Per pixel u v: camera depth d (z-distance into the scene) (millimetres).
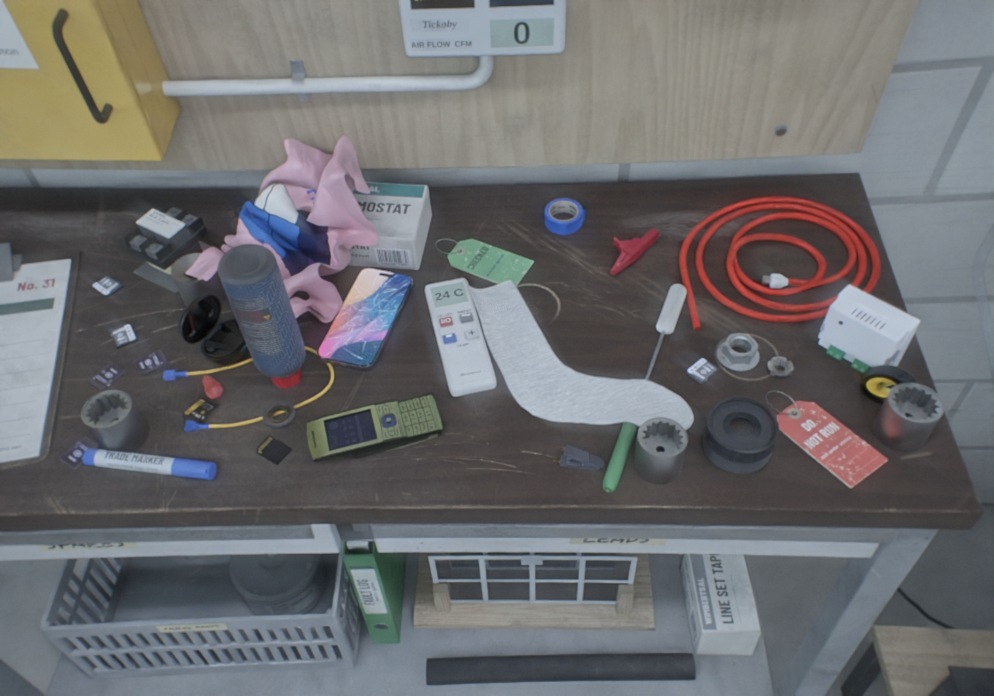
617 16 985
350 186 1098
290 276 1091
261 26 1007
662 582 1547
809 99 1062
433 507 903
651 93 1057
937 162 1207
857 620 1120
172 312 1083
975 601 1742
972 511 876
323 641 1394
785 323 1027
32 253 1149
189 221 1101
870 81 1045
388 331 1034
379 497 912
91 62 940
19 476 951
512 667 1431
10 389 1015
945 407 1613
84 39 921
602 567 1414
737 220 1134
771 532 928
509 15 938
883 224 1287
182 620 1336
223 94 1046
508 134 1104
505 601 1519
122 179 1257
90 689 1491
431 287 1065
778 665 1678
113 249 1154
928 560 1793
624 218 1148
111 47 927
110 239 1165
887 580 1034
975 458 1734
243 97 1077
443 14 939
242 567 1469
